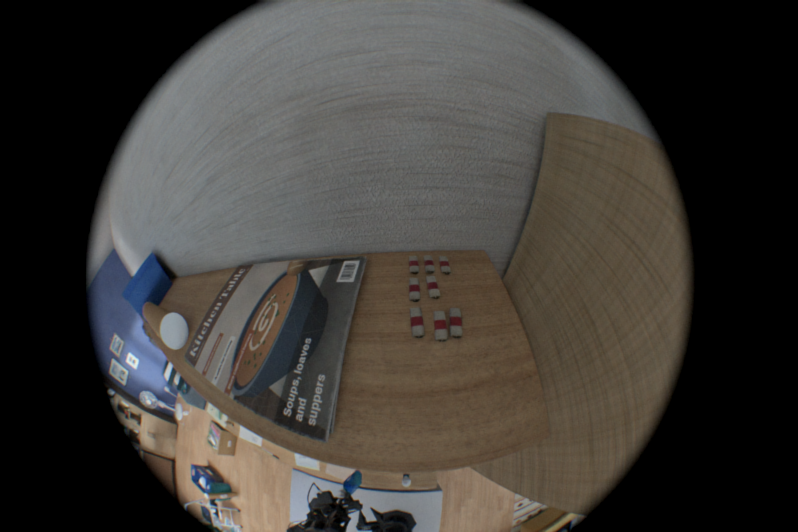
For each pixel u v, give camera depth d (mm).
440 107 116
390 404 117
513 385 110
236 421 90
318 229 233
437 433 96
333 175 178
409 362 142
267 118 111
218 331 154
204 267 291
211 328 157
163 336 99
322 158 161
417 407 113
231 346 140
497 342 142
